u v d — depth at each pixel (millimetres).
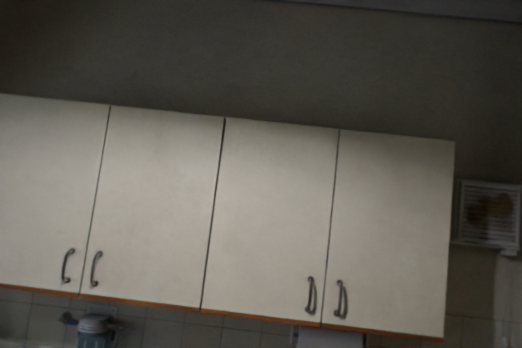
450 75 1810
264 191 1467
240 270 1435
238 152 1487
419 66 1818
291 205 1458
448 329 1680
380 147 1475
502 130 1774
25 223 1476
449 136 1777
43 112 1525
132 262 1449
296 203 1459
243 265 1437
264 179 1472
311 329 1541
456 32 1833
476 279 1701
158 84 1841
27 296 1742
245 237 1449
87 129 1513
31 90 1853
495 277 1700
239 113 1814
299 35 1851
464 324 1680
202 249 1448
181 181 1479
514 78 1800
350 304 1411
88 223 1470
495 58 1814
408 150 1471
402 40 1835
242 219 1457
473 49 1821
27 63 1870
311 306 1414
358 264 1427
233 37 1858
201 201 1469
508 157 1759
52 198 1485
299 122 1802
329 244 1438
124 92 1841
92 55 1866
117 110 1518
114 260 1451
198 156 1489
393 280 1417
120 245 1457
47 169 1498
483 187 1673
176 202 1471
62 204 1481
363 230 1441
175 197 1473
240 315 1416
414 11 1837
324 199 1458
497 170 1753
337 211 1451
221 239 1450
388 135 1480
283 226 1450
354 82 1818
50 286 1446
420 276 1416
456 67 1813
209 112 1819
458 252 1716
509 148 1763
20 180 1496
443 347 1672
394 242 1433
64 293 1441
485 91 1797
